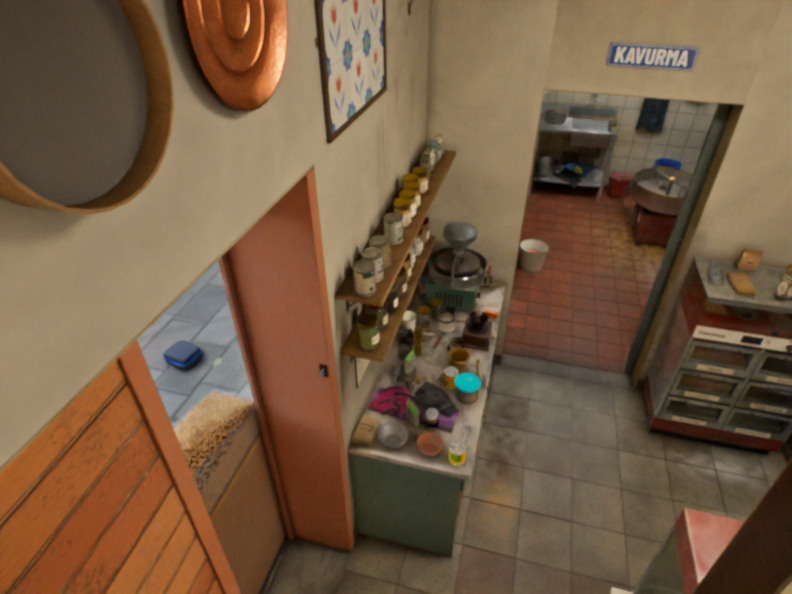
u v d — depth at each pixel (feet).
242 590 8.028
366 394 8.807
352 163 6.328
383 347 7.049
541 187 22.011
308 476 8.310
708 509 10.189
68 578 3.715
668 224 17.373
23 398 2.424
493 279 11.900
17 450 2.436
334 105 5.444
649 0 8.122
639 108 20.118
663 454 11.215
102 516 3.986
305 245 5.577
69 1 2.227
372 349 7.015
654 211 17.081
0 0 1.951
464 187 10.756
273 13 3.966
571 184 20.664
